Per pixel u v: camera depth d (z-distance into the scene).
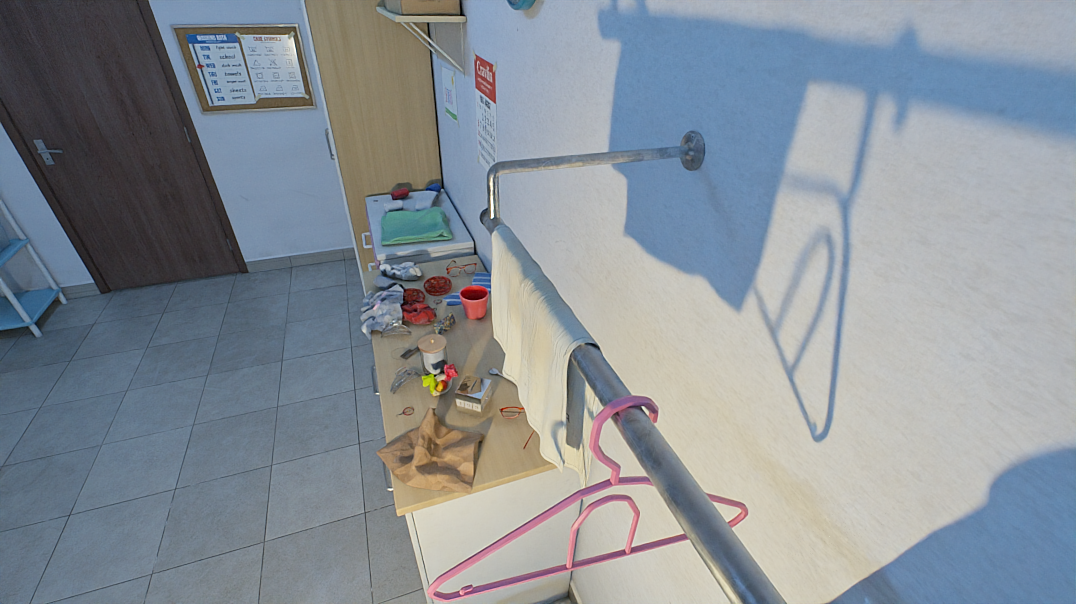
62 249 3.120
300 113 3.185
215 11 2.741
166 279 3.464
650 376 0.907
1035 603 0.376
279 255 3.660
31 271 3.124
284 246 3.637
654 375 0.892
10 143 2.730
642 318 0.895
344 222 3.700
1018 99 0.332
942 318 0.406
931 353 0.420
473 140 1.898
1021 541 0.379
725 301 0.667
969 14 0.348
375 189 2.654
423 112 2.519
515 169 0.586
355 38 2.229
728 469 0.731
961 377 0.400
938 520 0.440
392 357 1.565
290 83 3.061
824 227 0.499
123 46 2.681
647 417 0.338
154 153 3.016
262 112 3.104
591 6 0.858
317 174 3.436
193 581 1.769
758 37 0.531
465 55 1.771
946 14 0.362
